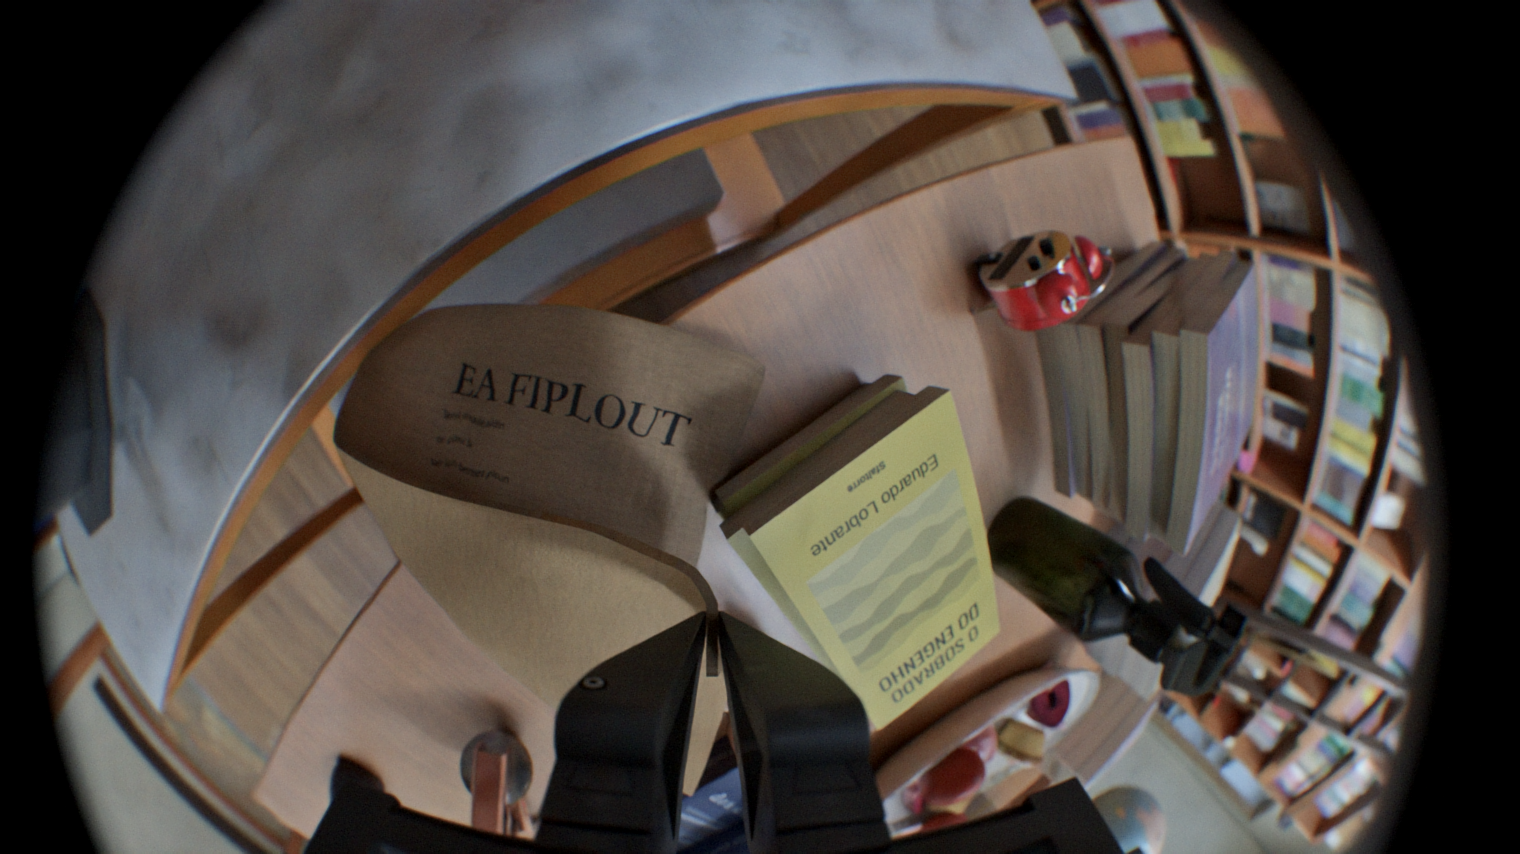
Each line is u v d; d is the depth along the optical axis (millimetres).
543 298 620
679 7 90
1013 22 100
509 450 172
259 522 650
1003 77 128
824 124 698
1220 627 106
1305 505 503
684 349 174
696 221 641
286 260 86
